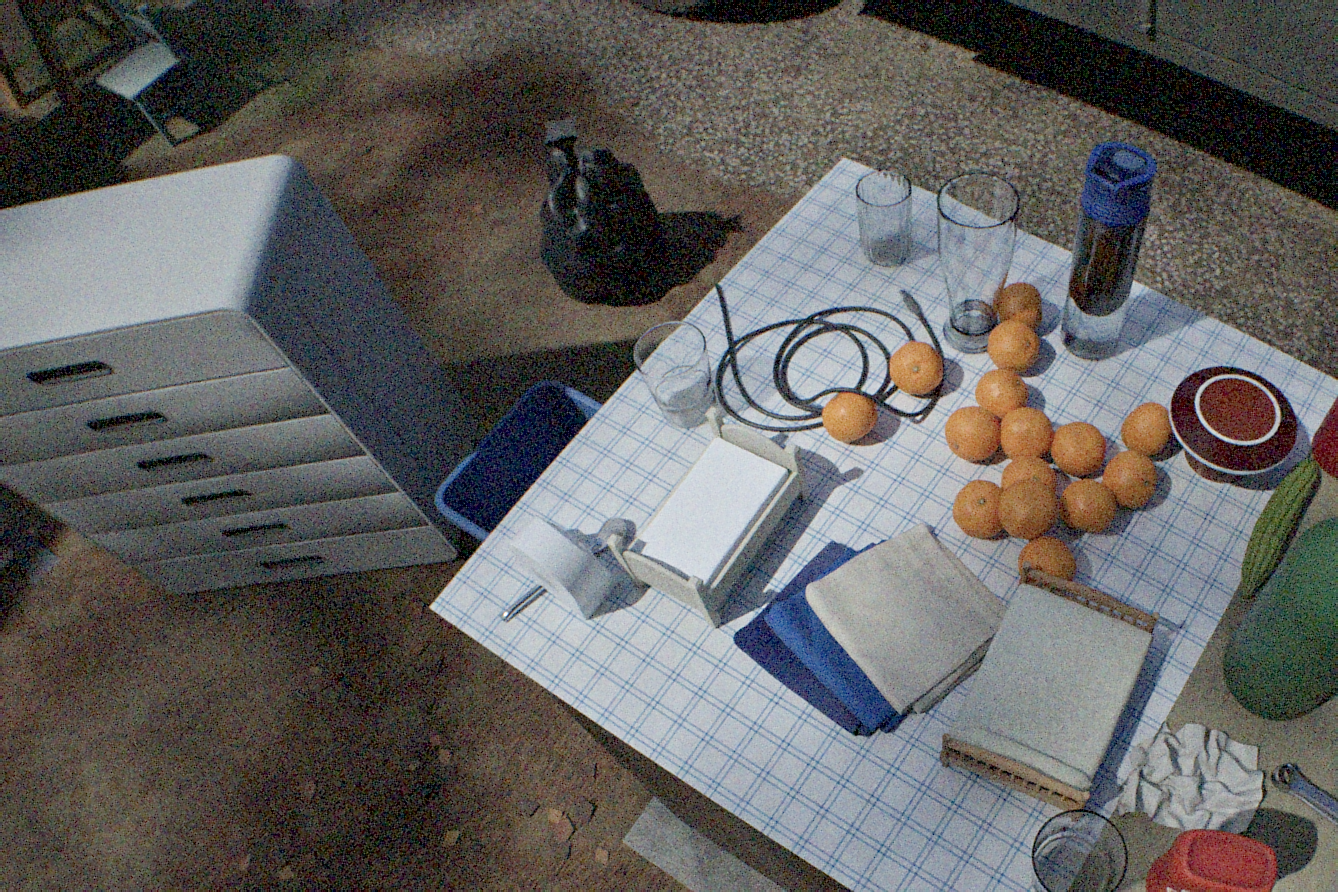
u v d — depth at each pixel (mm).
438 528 2035
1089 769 855
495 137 2720
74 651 2101
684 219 2563
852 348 1091
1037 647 895
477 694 2055
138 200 1455
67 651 2101
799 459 950
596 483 1028
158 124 2688
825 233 1160
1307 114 2127
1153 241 2526
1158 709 933
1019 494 922
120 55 2987
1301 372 1082
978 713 873
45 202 1467
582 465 1037
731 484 951
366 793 1974
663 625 966
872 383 1072
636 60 2844
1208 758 898
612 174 2188
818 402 1063
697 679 945
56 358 1383
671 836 1942
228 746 2012
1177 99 2756
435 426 2027
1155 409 986
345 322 1655
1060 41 2861
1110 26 2205
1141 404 1004
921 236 1157
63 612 2140
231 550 2004
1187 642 958
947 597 960
